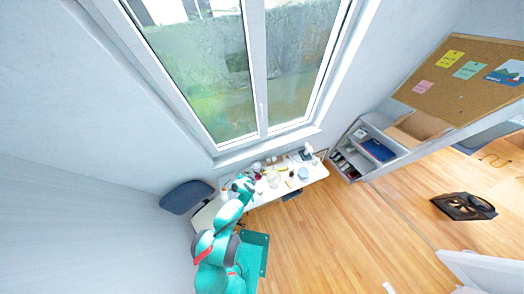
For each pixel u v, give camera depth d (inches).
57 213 20.62
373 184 70.64
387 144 53.18
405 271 49.37
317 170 45.79
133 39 15.64
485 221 56.91
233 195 42.08
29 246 17.28
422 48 33.47
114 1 13.20
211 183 50.99
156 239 36.04
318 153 69.90
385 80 38.89
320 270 51.37
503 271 36.71
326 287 48.40
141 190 37.11
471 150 78.36
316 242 56.98
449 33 31.84
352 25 24.98
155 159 29.51
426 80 37.69
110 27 14.76
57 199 21.16
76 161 22.81
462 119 34.22
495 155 75.47
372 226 59.00
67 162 22.34
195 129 29.91
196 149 31.98
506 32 25.92
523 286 34.76
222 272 17.60
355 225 59.74
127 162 27.20
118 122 20.27
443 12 26.80
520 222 55.75
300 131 47.62
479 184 66.52
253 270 32.89
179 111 25.05
